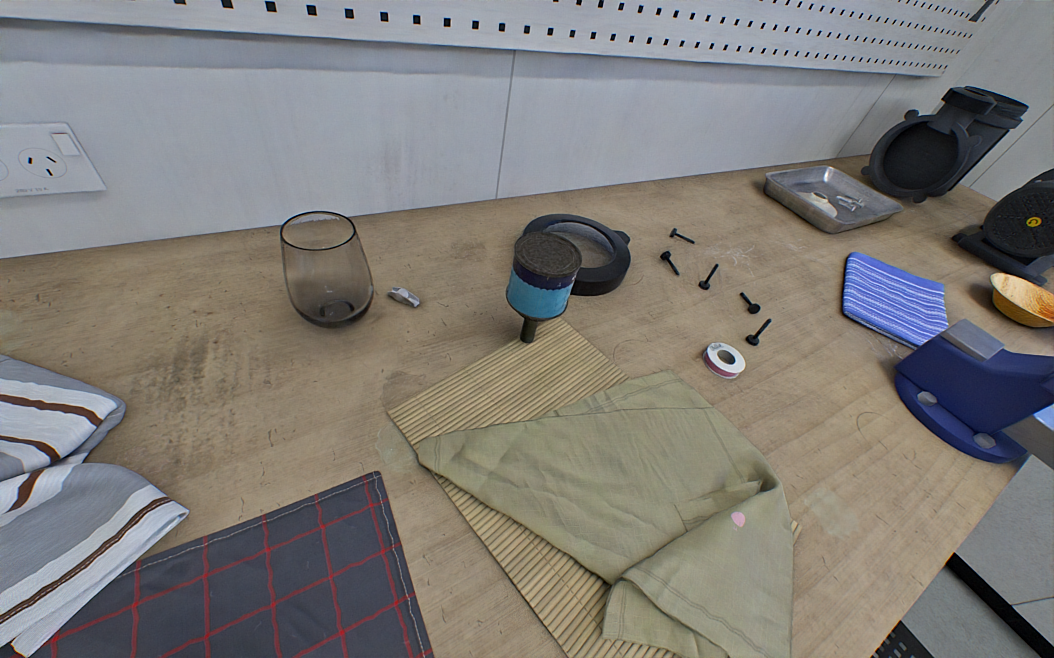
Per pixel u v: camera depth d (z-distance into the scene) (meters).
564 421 0.444
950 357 0.536
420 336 0.500
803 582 0.382
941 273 0.868
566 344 0.529
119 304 0.455
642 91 0.752
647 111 0.791
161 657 0.273
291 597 0.307
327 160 0.572
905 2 0.900
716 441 0.464
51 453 0.321
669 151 0.901
